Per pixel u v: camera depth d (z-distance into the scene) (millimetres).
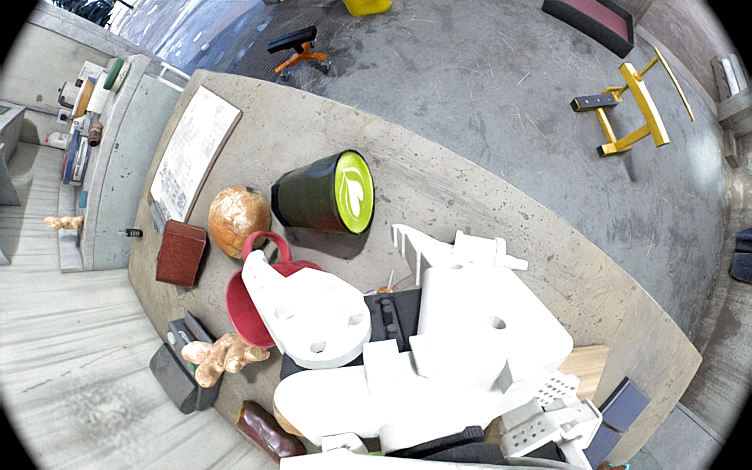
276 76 1219
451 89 951
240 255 286
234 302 218
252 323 228
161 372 269
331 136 284
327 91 1120
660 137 398
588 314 198
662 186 623
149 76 319
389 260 264
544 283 217
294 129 300
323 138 287
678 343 136
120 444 141
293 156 299
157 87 357
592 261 199
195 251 314
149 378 306
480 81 913
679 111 508
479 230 238
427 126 984
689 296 525
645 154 657
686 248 554
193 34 1671
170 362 285
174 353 300
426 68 981
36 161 308
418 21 986
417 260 93
